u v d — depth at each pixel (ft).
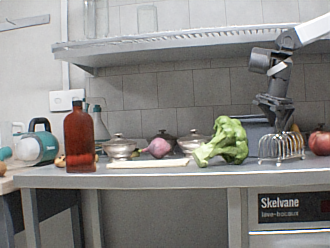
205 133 5.864
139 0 5.976
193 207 5.973
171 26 5.894
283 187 3.794
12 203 4.498
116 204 6.223
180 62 5.891
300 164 3.965
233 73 5.740
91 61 5.356
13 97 6.526
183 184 3.862
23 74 6.466
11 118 6.551
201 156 4.120
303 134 5.512
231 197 3.844
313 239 3.750
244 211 5.589
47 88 6.381
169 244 6.077
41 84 6.401
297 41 3.830
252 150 4.738
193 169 4.099
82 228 6.199
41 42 6.372
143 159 5.211
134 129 6.082
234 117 4.779
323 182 3.585
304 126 5.563
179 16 5.862
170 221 6.056
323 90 5.482
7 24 6.482
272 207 3.822
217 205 5.897
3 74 6.552
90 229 6.338
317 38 3.862
